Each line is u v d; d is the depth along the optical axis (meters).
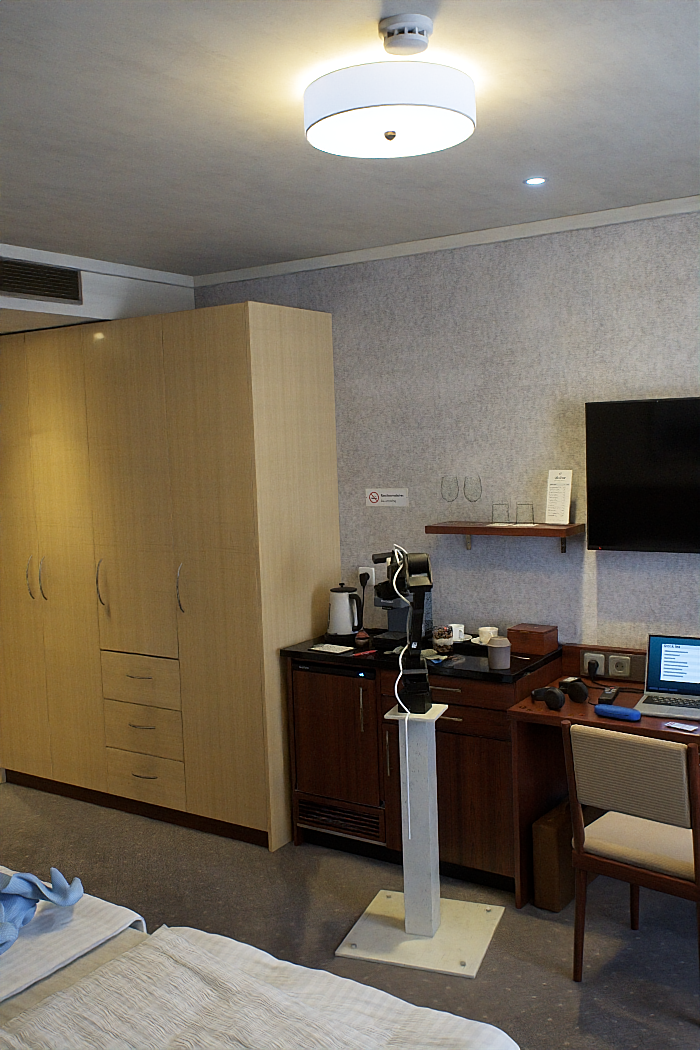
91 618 4.625
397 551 3.601
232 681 4.174
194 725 4.321
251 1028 1.827
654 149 2.912
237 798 4.220
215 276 4.746
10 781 5.119
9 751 5.060
